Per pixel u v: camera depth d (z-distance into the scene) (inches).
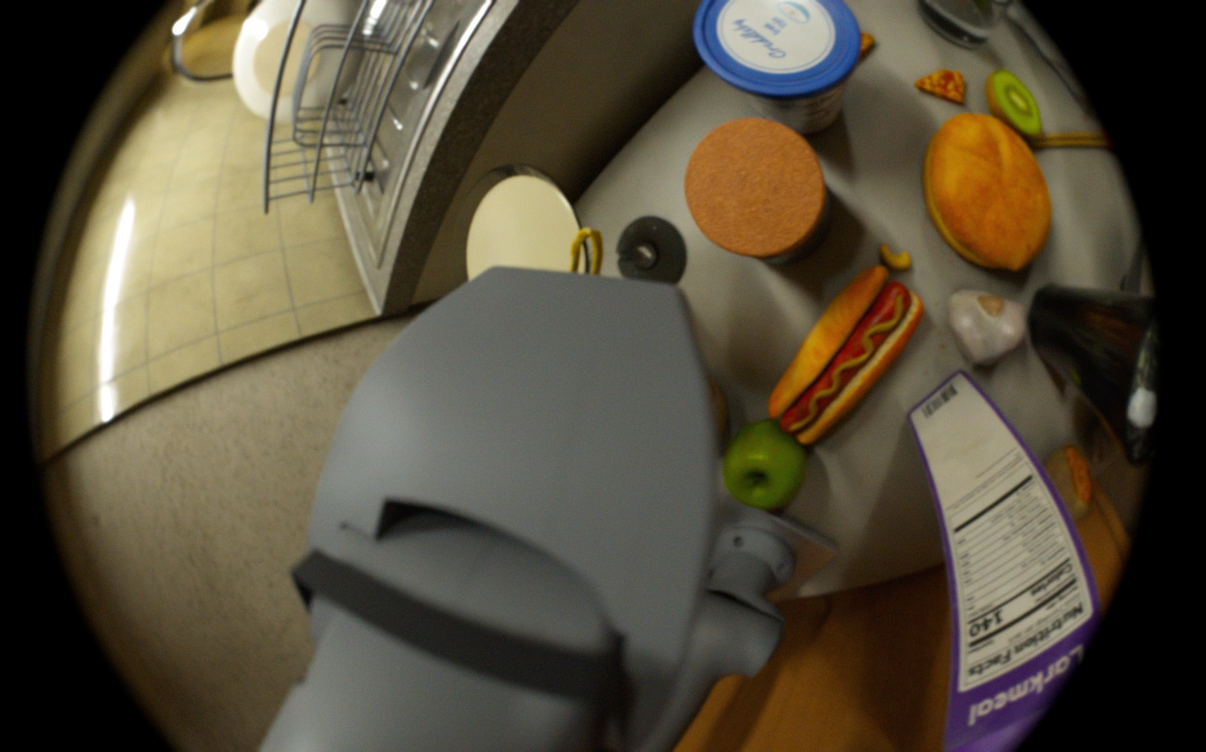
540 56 6.64
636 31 6.86
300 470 9.30
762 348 10.79
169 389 6.03
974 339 4.90
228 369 8.44
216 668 3.08
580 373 2.54
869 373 7.36
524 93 7.74
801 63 4.01
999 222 3.53
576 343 2.74
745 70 4.75
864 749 3.65
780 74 4.39
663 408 2.33
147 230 5.37
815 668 8.99
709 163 5.75
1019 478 2.48
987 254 4.26
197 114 7.36
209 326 7.94
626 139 12.36
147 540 3.34
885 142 5.97
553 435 2.27
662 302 3.19
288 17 4.02
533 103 8.29
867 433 9.10
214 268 8.53
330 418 10.92
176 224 6.92
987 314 4.61
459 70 6.36
